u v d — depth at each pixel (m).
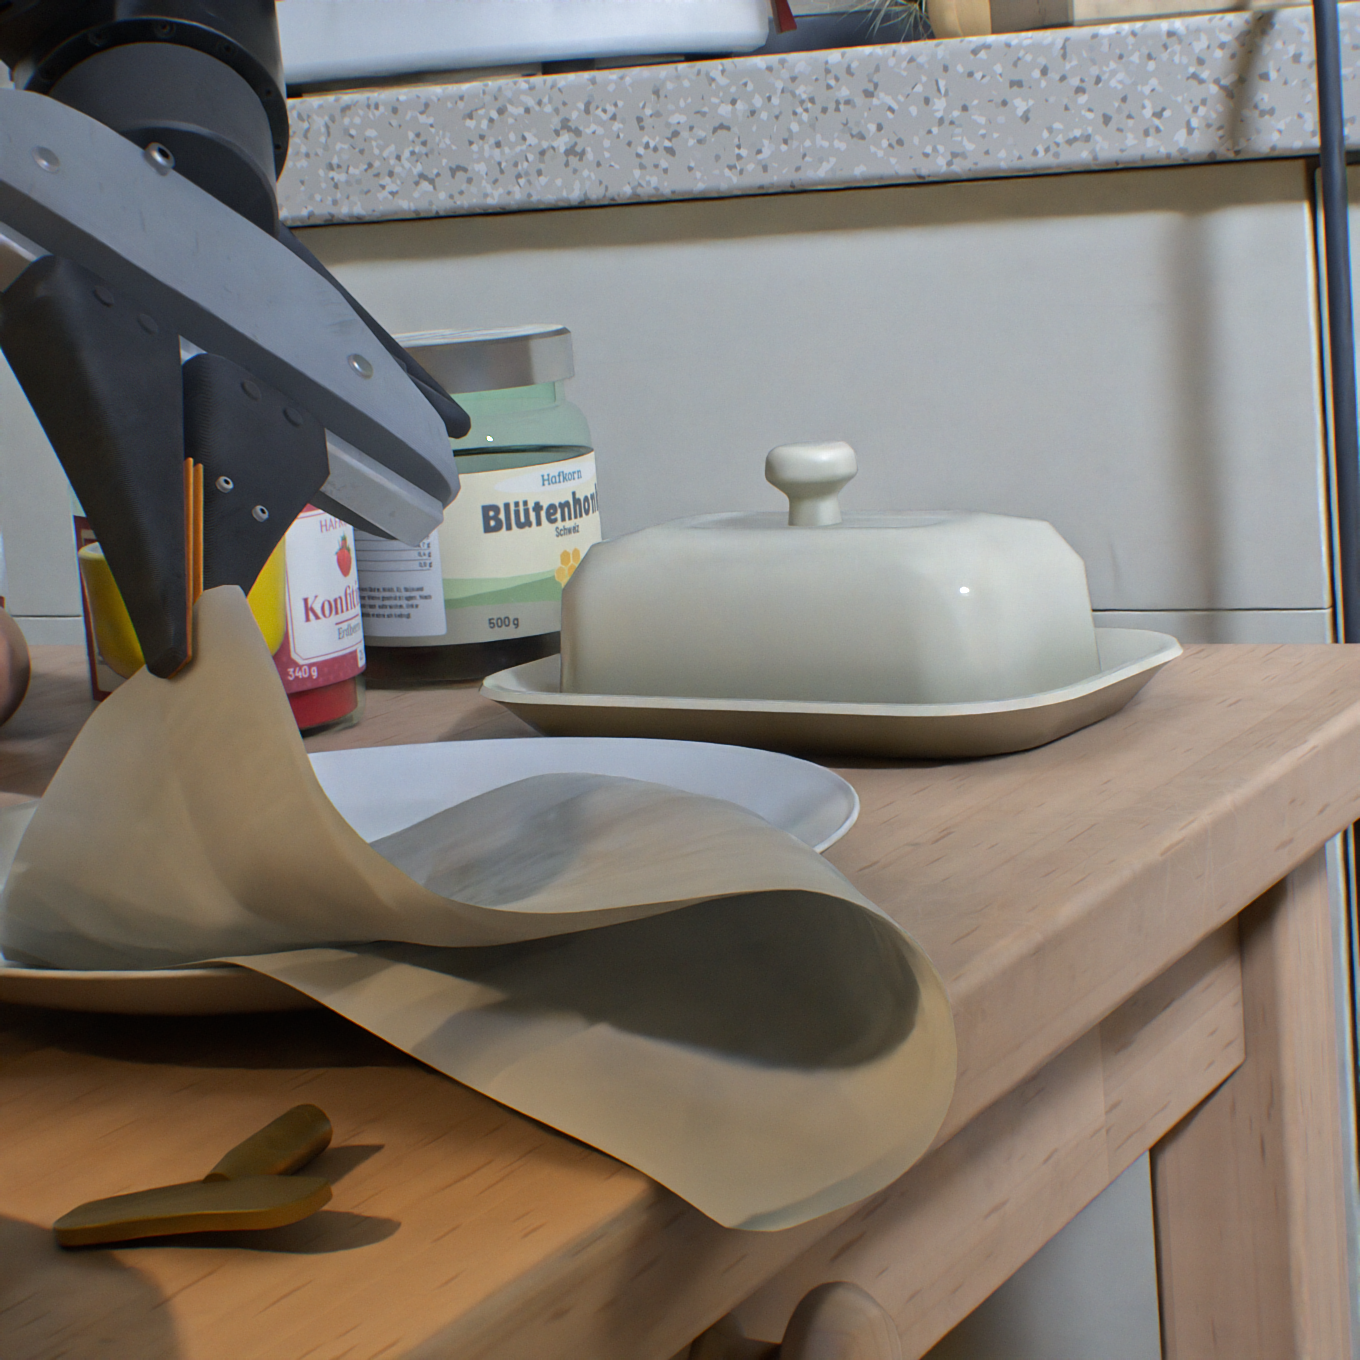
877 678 0.785
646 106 0.996
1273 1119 0.857
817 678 0.795
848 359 0.995
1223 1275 0.872
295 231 1.076
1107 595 0.971
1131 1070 0.779
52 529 1.143
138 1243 0.475
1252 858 0.728
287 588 0.864
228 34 0.668
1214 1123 0.865
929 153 0.958
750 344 1.009
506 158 1.021
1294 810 0.755
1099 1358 1.018
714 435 1.020
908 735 0.771
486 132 1.023
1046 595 0.800
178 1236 0.476
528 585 0.934
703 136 0.989
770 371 1.007
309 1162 0.506
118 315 0.602
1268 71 0.908
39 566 1.149
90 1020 0.603
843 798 0.648
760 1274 0.512
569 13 1.071
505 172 1.022
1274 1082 0.855
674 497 1.030
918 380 0.986
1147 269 0.947
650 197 1.002
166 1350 0.431
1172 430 0.953
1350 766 0.795
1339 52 0.877
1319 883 0.872
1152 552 0.962
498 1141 0.509
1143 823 0.695
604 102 1.002
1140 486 0.960
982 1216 0.690
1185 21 0.917
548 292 1.037
